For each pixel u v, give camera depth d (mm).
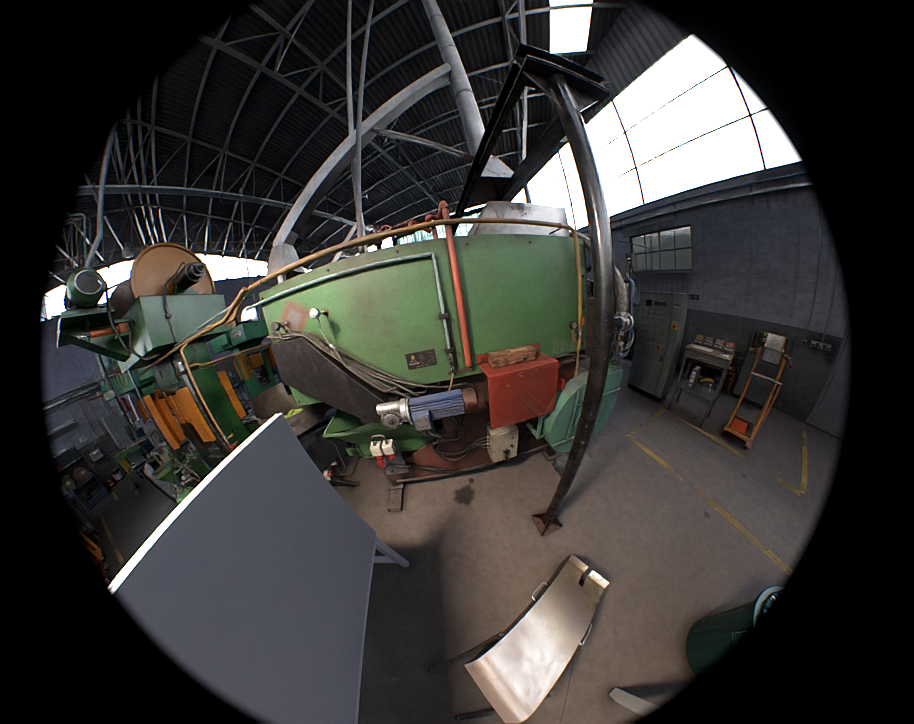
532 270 1051
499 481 1619
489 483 1622
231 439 1384
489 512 1315
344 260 901
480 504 1412
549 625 274
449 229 880
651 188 1712
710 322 1472
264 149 2378
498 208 1028
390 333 1080
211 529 115
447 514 1363
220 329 1386
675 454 1030
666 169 1175
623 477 1158
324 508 475
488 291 1068
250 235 6154
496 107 408
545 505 1234
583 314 1196
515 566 820
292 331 935
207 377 1220
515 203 1021
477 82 1937
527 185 5721
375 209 8042
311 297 936
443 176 6273
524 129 2939
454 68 572
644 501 847
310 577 261
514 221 877
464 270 1012
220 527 134
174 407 918
